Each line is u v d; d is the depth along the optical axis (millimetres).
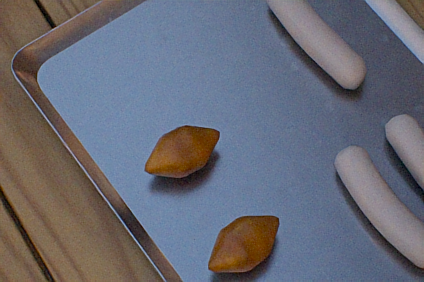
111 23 1071
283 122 1025
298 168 1005
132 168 1006
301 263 967
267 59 1054
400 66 1050
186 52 1057
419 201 991
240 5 1080
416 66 1050
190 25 1070
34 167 1010
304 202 991
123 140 1018
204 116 1028
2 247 977
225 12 1076
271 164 1007
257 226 938
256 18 1073
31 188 1001
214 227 981
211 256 941
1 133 1025
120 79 1045
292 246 973
